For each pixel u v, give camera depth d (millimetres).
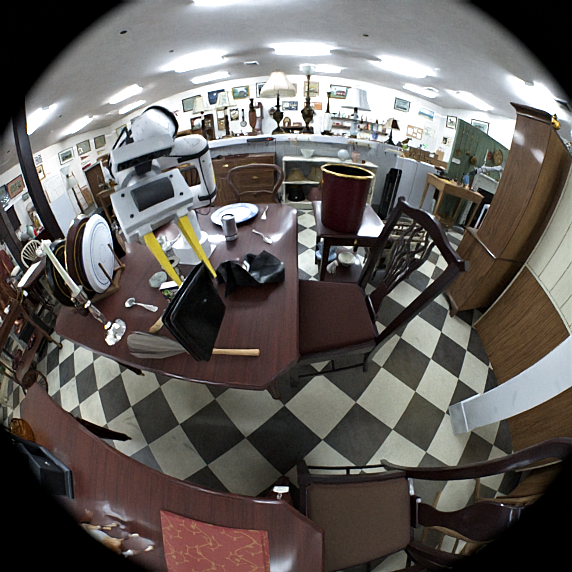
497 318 1022
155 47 1006
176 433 777
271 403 986
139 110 4354
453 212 2779
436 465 597
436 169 2193
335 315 875
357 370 1133
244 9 748
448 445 671
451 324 1337
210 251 735
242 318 532
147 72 1764
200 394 985
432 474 285
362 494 344
